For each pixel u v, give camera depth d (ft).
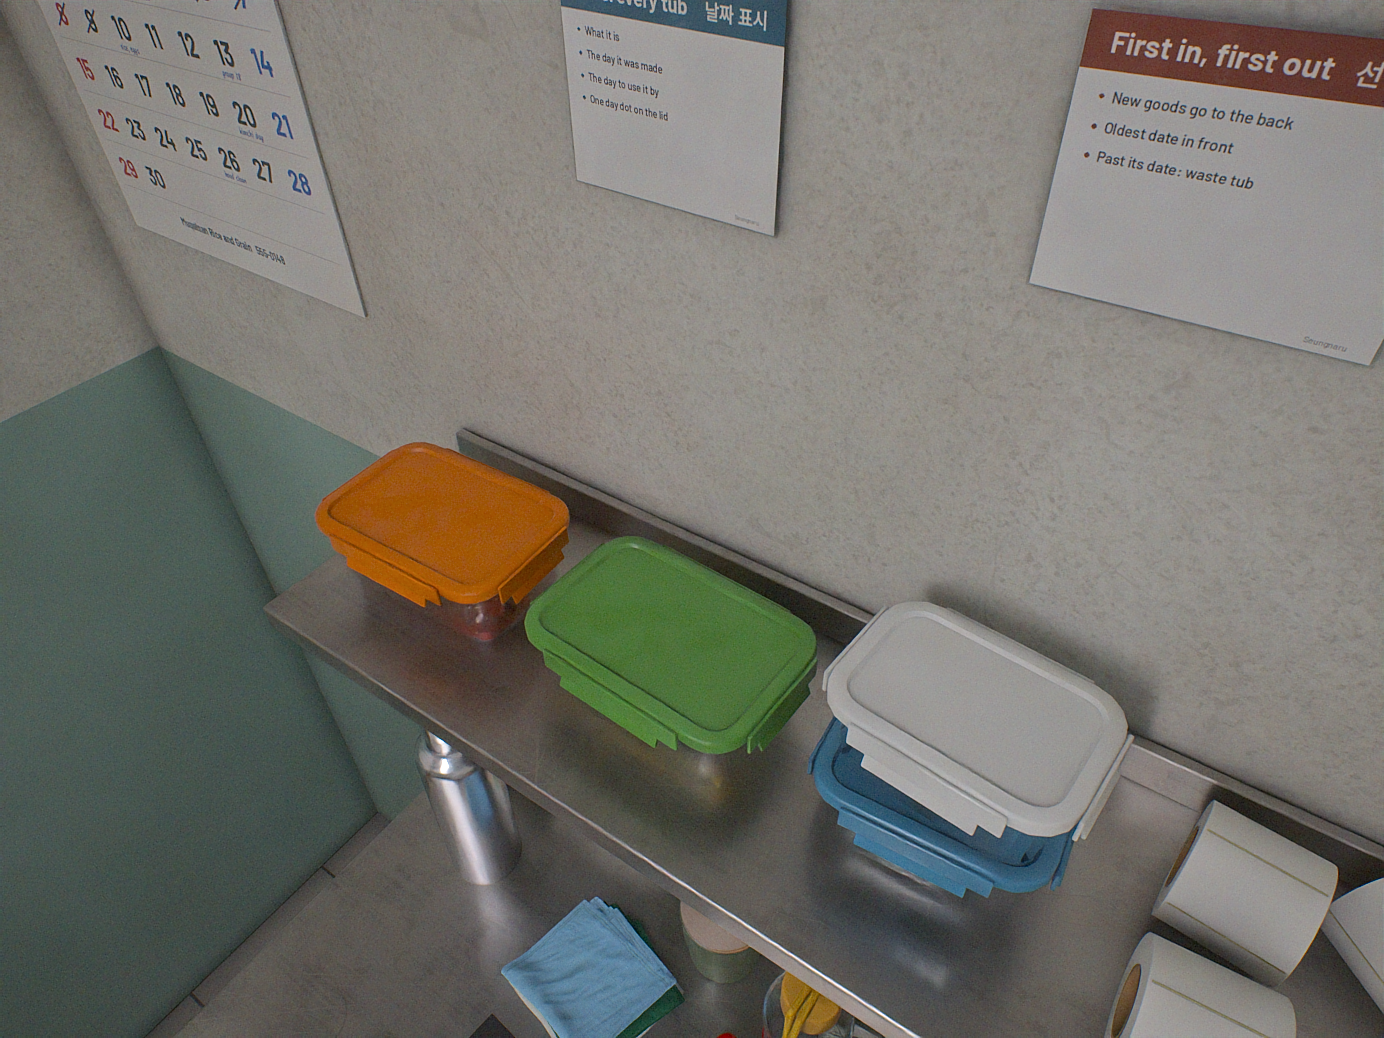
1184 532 1.654
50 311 3.528
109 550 4.089
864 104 1.545
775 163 1.681
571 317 2.283
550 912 3.062
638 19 1.675
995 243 1.551
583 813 1.988
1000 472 1.809
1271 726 1.782
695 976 2.899
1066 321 1.557
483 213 2.251
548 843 3.246
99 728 4.383
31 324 3.490
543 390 2.522
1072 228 1.443
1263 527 1.563
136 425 3.977
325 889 3.138
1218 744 1.880
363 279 2.723
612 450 2.496
